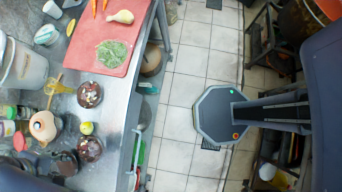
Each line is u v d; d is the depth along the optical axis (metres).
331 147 0.117
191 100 1.298
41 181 0.123
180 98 1.307
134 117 0.501
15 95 0.440
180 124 1.278
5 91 0.391
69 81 0.440
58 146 0.414
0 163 0.110
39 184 0.116
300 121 0.343
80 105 0.398
